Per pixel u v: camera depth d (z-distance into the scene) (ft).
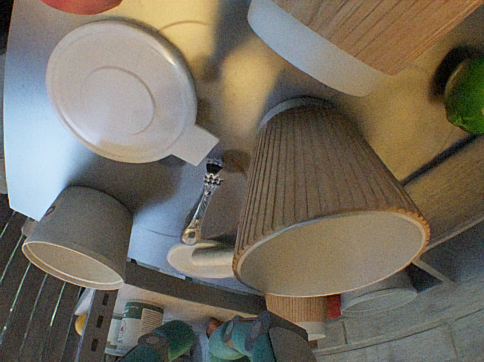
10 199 0.897
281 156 0.413
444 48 0.445
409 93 0.542
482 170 0.544
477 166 0.562
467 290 0.978
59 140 0.665
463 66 0.404
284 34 0.277
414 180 0.740
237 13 0.437
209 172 0.737
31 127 0.625
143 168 0.751
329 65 0.279
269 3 0.271
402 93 0.544
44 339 3.920
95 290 1.188
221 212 0.909
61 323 4.339
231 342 0.345
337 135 0.414
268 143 0.478
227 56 0.504
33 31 0.427
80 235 0.681
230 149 0.694
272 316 0.275
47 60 0.484
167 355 0.371
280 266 0.540
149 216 0.940
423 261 0.667
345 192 0.305
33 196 0.873
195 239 0.882
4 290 3.899
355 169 0.335
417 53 0.257
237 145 0.683
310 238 0.596
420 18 0.200
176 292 1.486
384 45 0.237
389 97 0.555
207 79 0.543
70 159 0.723
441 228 0.586
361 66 0.272
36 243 0.762
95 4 0.281
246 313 1.713
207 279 1.401
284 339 0.233
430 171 0.700
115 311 1.922
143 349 0.342
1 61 3.030
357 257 0.519
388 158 0.703
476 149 0.583
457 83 0.416
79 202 0.755
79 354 0.947
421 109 0.571
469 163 0.588
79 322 1.993
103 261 0.691
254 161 0.495
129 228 0.895
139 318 1.457
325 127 0.441
